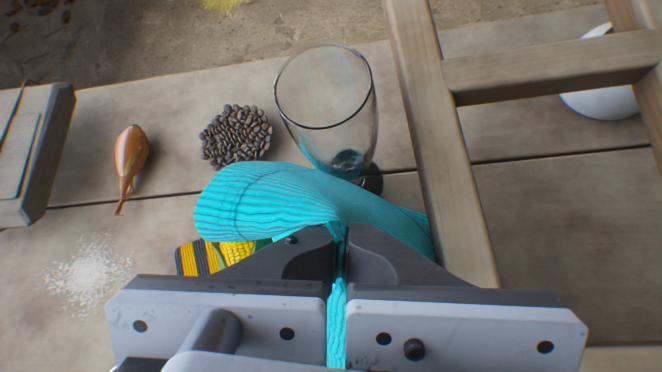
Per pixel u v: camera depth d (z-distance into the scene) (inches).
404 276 3.72
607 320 11.31
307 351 2.62
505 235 12.72
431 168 8.49
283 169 7.66
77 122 18.45
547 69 8.77
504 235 12.72
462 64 9.26
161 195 16.15
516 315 2.46
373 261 4.33
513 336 2.46
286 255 4.22
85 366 14.09
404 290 2.76
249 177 6.45
